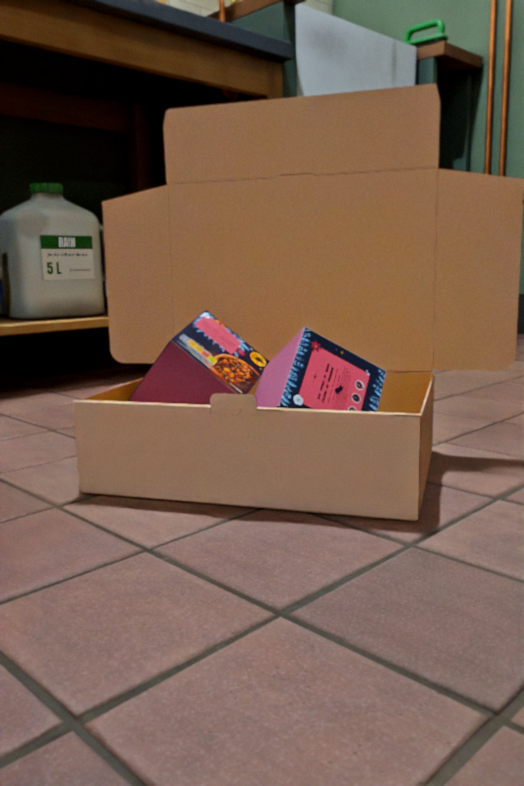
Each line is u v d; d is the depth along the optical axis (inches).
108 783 12.19
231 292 34.92
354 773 12.29
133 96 73.81
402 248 32.12
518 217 30.46
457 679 14.99
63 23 47.76
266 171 33.37
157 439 26.55
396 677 15.11
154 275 35.97
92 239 53.94
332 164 32.40
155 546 22.72
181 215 35.02
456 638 16.62
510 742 13.01
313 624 17.50
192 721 13.78
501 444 34.27
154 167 78.93
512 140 84.09
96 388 53.34
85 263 53.63
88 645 16.67
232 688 14.83
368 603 18.44
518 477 28.97
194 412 25.89
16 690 14.98
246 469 25.68
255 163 33.44
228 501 26.15
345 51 71.17
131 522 24.78
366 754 12.76
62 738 13.39
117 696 14.75
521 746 12.90
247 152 33.45
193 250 35.14
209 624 17.54
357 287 33.02
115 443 27.13
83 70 63.97
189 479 26.46
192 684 15.01
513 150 84.17
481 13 84.66
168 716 13.95
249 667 15.59
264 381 28.74
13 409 45.67
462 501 26.20
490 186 30.58
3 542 23.16
